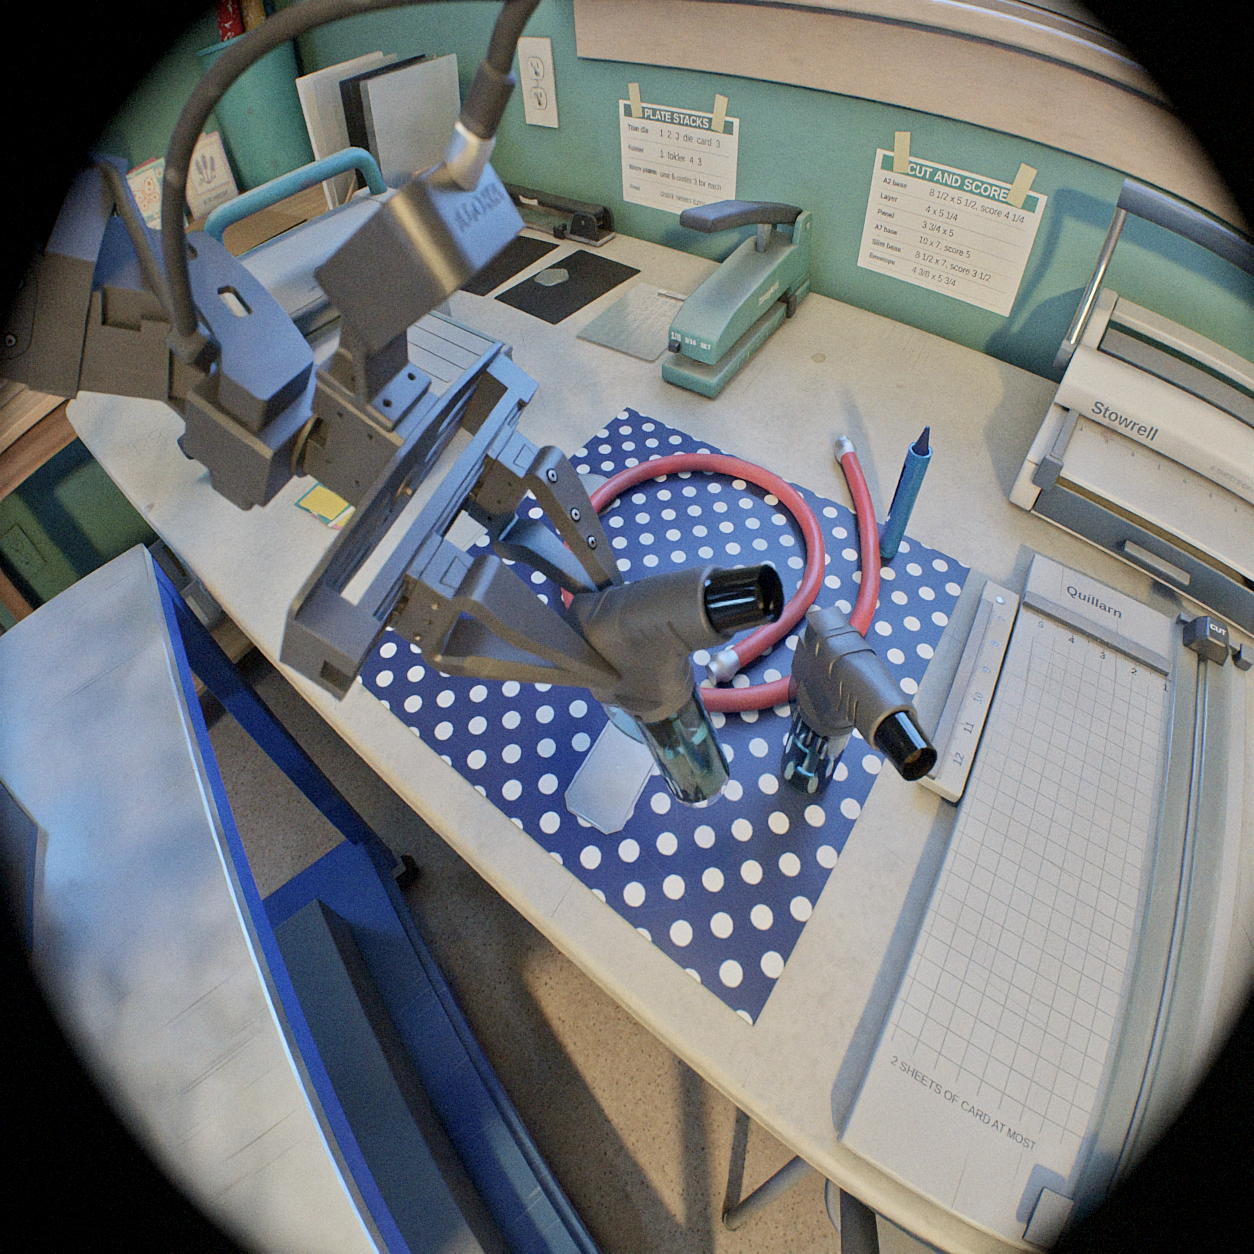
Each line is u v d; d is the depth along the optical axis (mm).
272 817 1172
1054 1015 299
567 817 393
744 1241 775
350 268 150
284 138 1117
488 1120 704
